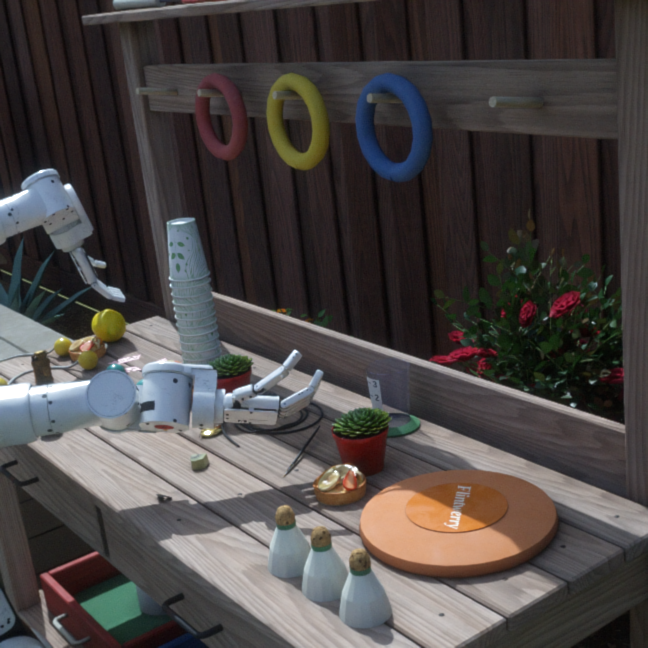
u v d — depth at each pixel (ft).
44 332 10.724
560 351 7.468
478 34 9.505
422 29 10.070
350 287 12.235
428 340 11.199
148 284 16.736
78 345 7.639
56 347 7.724
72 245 7.633
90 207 17.646
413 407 6.152
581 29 8.497
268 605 4.359
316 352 6.855
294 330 7.004
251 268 13.946
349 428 5.346
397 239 11.166
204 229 14.610
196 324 6.650
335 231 12.071
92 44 15.899
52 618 7.827
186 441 6.057
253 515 5.118
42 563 9.340
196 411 5.237
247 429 6.124
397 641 4.027
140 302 16.975
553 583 4.280
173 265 6.571
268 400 5.256
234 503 5.259
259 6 5.828
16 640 6.034
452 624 4.091
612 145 8.629
